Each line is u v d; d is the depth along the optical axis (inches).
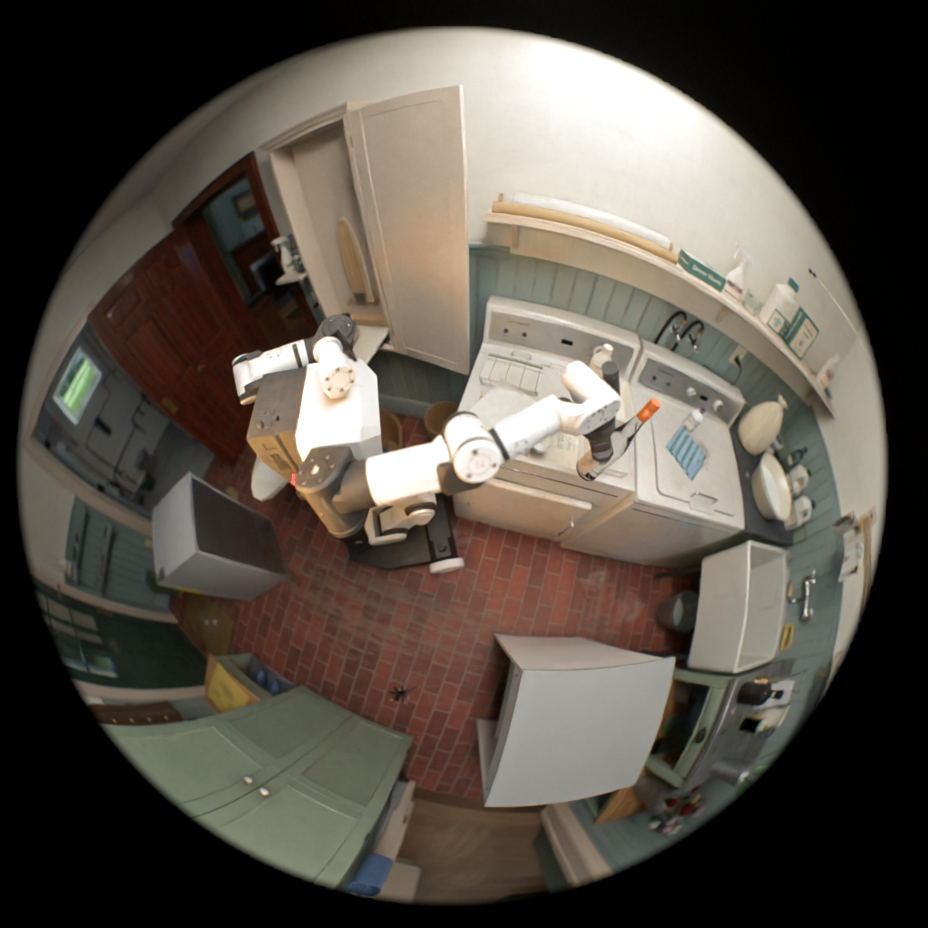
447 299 36.34
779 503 25.44
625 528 40.61
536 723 21.55
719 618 27.17
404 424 81.48
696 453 32.90
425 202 23.12
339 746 29.84
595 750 18.01
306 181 23.43
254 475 36.52
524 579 60.40
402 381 70.28
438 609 58.28
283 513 70.15
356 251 36.97
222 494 49.26
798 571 18.18
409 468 17.70
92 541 23.21
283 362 22.81
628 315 34.65
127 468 69.12
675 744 25.16
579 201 21.77
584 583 58.62
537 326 39.43
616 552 54.24
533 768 18.03
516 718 22.18
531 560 62.40
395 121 12.24
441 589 60.41
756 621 24.37
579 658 30.68
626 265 27.40
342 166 21.61
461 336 41.55
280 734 25.09
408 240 29.36
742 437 32.62
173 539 32.55
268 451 20.29
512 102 9.94
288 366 23.33
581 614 55.24
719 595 29.78
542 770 17.66
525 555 62.99
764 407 25.86
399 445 65.85
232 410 72.26
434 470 17.79
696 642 30.29
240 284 104.51
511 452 18.34
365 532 54.52
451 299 36.02
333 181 24.19
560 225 21.41
